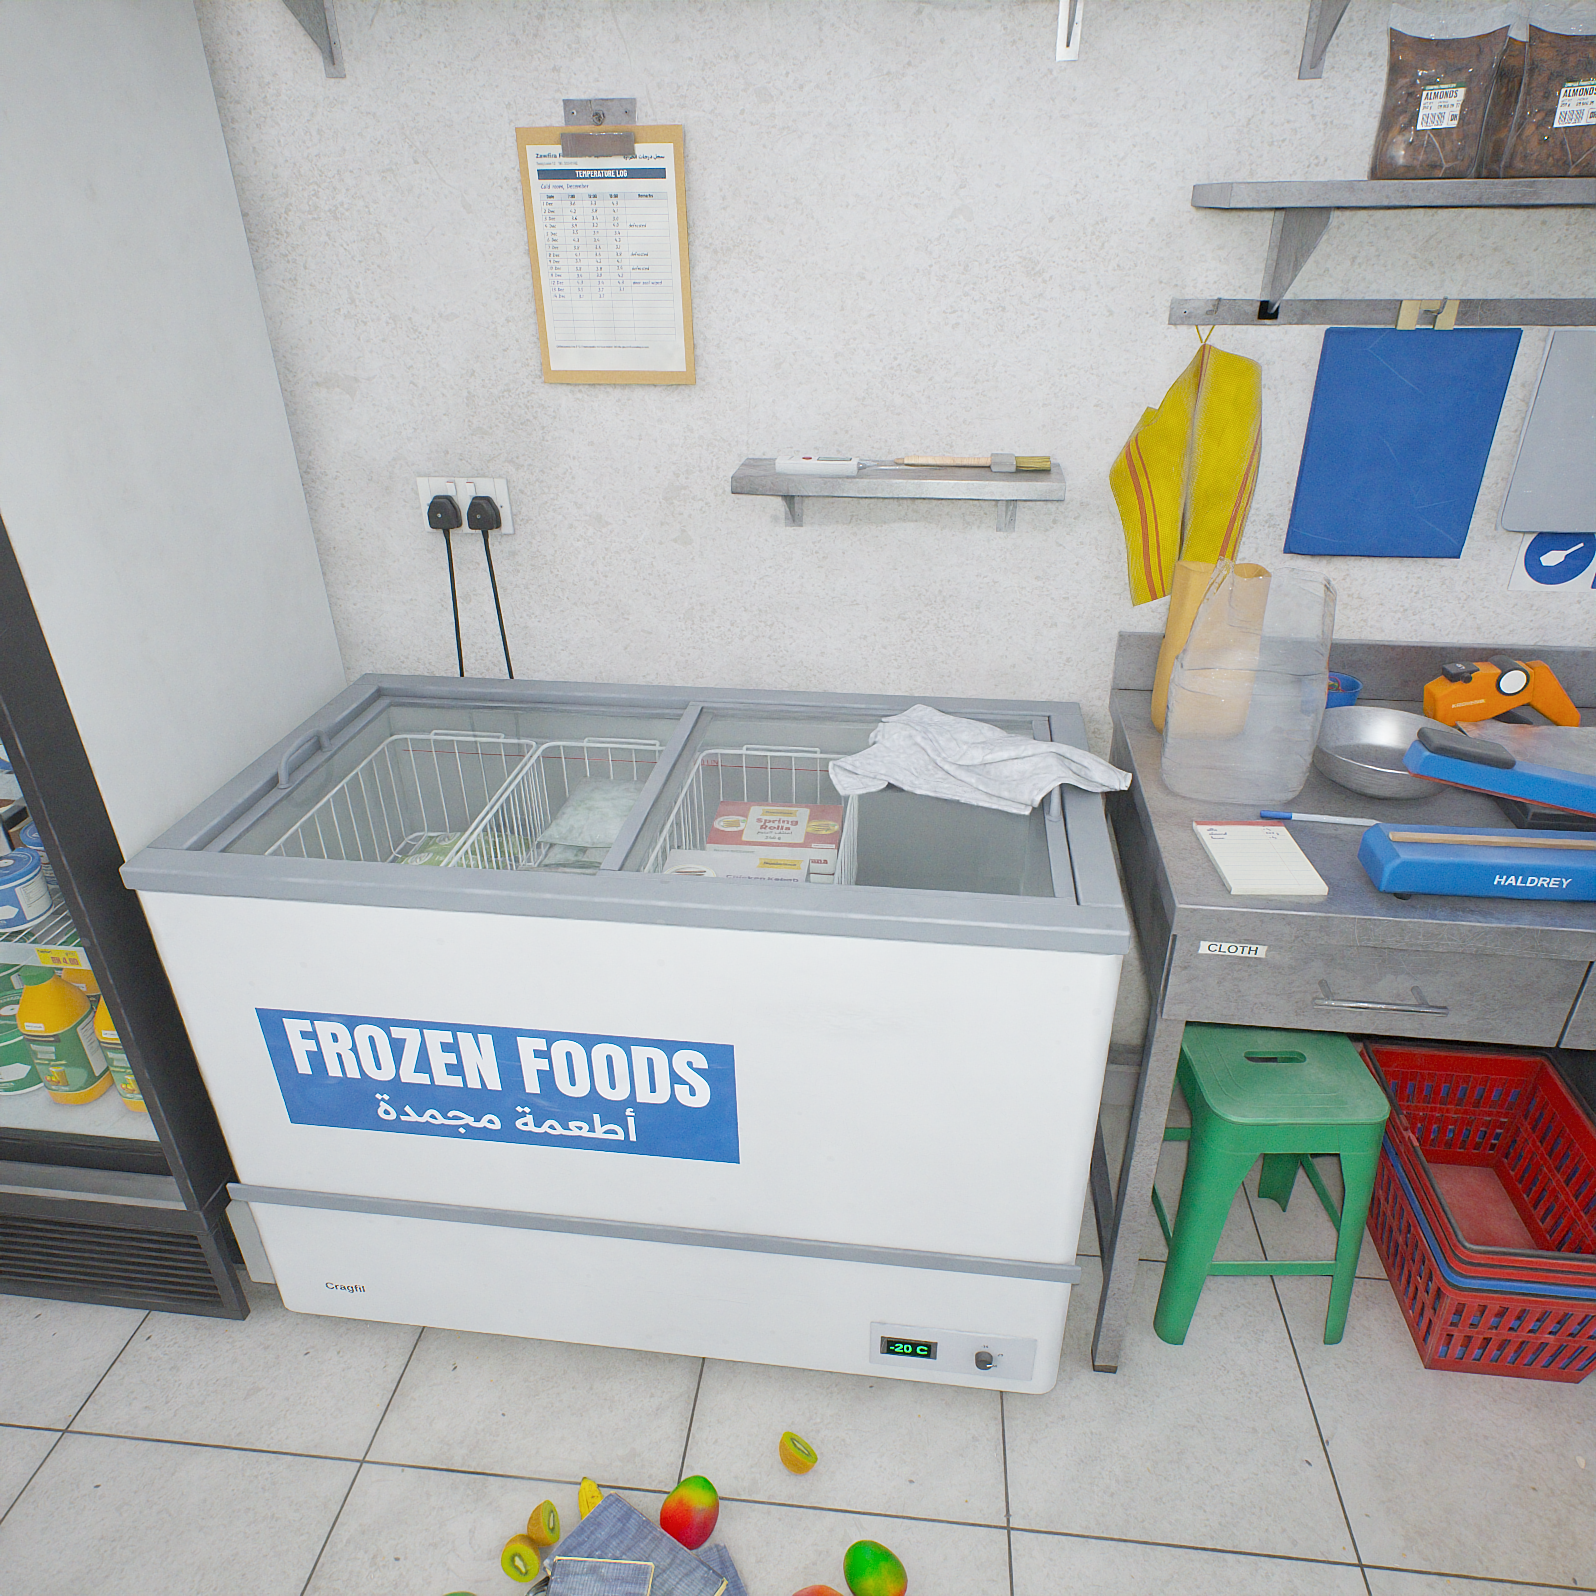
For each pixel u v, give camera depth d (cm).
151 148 137.4
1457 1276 152.2
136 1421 161.6
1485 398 147.5
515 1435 159.2
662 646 181.9
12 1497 152.4
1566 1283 150.0
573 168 148.1
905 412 159.7
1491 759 113.7
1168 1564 143.5
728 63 142.1
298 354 166.6
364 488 175.4
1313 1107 152.9
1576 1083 184.3
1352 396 149.4
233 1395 165.0
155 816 144.2
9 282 117.9
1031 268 148.9
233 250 153.8
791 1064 134.3
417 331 162.8
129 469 136.4
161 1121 149.2
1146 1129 142.9
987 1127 135.2
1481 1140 207.1
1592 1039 125.4
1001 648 174.8
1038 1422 160.2
